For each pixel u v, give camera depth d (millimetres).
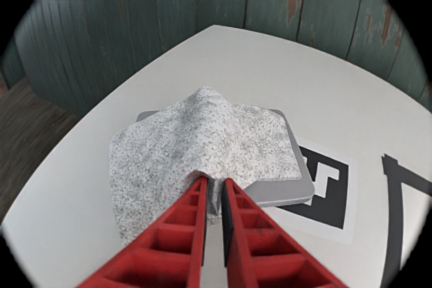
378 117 241
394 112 257
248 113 198
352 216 144
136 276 50
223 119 147
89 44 780
